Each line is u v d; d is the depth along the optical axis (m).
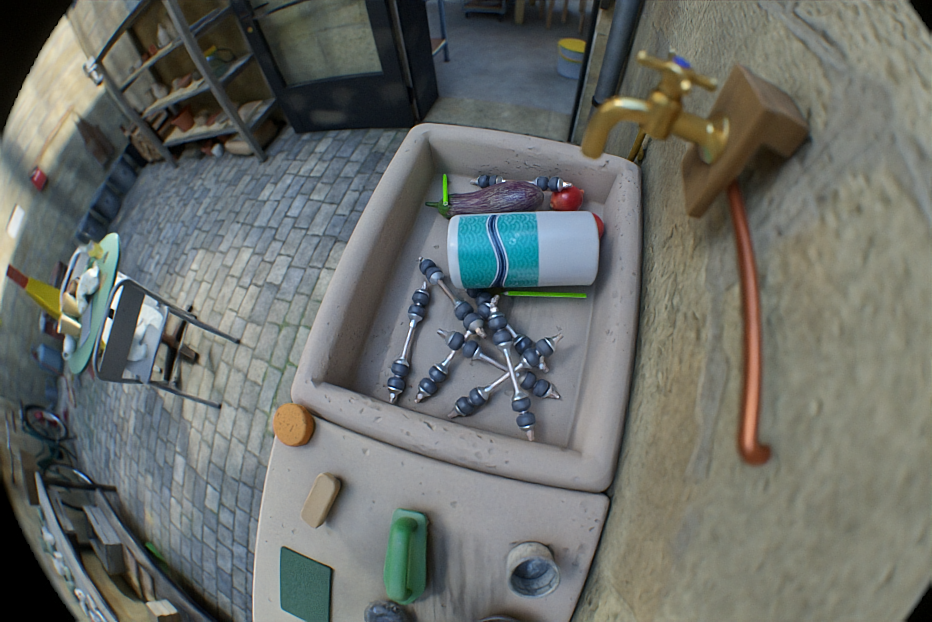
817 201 0.148
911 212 0.057
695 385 0.299
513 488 0.421
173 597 0.568
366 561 0.374
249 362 1.284
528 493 0.417
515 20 2.387
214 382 1.244
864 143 0.087
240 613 0.781
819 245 0.148
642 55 0.178
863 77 0.064
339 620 0.325
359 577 0.362
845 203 0.118
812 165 0.150
